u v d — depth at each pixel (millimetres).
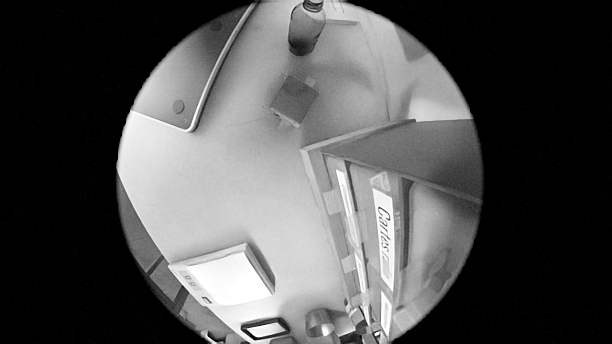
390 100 221
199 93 162
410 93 177
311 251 273
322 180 183
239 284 241
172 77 149
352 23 183
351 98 217
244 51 177
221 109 194
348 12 171
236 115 199
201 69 154
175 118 163
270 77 193
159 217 214
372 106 225
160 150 191
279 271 274
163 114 159
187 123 168
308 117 215
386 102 227
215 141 203
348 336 1177
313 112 215
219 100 190
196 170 208
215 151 206
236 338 1492
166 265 1155
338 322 360
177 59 144
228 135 204
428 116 164
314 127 220
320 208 225
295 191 240
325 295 313
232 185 222
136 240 1047
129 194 194
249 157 217
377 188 118
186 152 199
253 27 169
